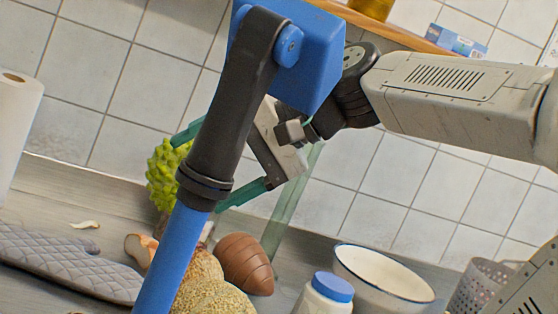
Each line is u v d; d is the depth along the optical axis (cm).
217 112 72.1
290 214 188.2
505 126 78.9
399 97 89.7
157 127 170.3
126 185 170.5
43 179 164.1
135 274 143.7
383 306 168.5
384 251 198.4
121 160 170.2
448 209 202.7
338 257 173.7
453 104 83.5
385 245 200.1
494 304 75.6
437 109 85.5
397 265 188.3
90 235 158.0
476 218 206.6
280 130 94.4
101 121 165.9
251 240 161.5
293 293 172.8
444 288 208.7
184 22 164.4
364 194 192.9
